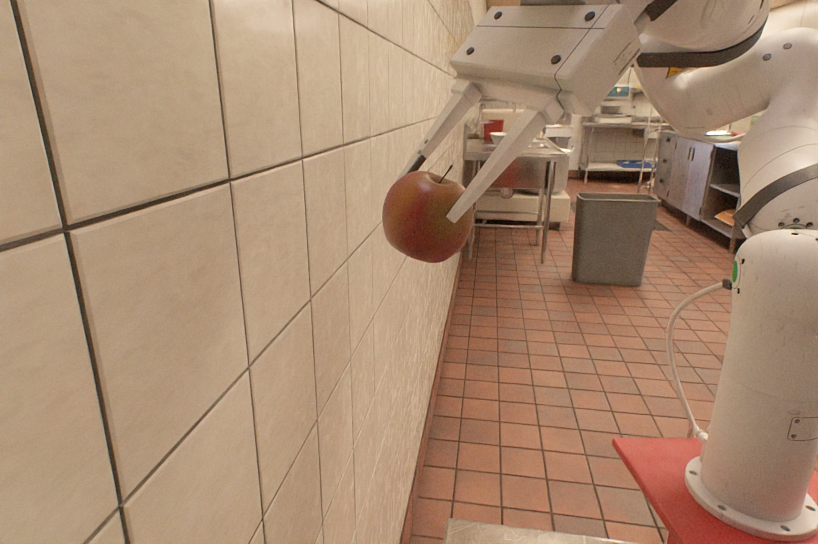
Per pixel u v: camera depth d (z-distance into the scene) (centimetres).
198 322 35.1
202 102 34.3
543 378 249.9
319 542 66.3
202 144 34.5
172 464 33.2
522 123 32.2
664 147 618.7
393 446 121.8
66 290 24.1
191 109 33.1
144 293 29.4
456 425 213.5
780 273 49.9
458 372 254.6
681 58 61.8
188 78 32.6
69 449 24.9
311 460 61.1
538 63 32.2
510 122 504.3
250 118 41.1
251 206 42.0
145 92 28.7
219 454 39.1
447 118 37.8
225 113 37.3
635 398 234.3
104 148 25.9
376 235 90.4
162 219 30.7
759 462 55.3
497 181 412.2
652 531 163.3
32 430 22.8
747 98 66.0
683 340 291.6
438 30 169.4
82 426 25.6
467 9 322.1
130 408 28.9
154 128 29.6
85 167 24.8
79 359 25.1
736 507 57.9
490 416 219.6
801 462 54.4
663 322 314.1
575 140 872.8
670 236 510.8
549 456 195.7
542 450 199.6
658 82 66.2
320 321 61.5
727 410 57.1
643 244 363.5
